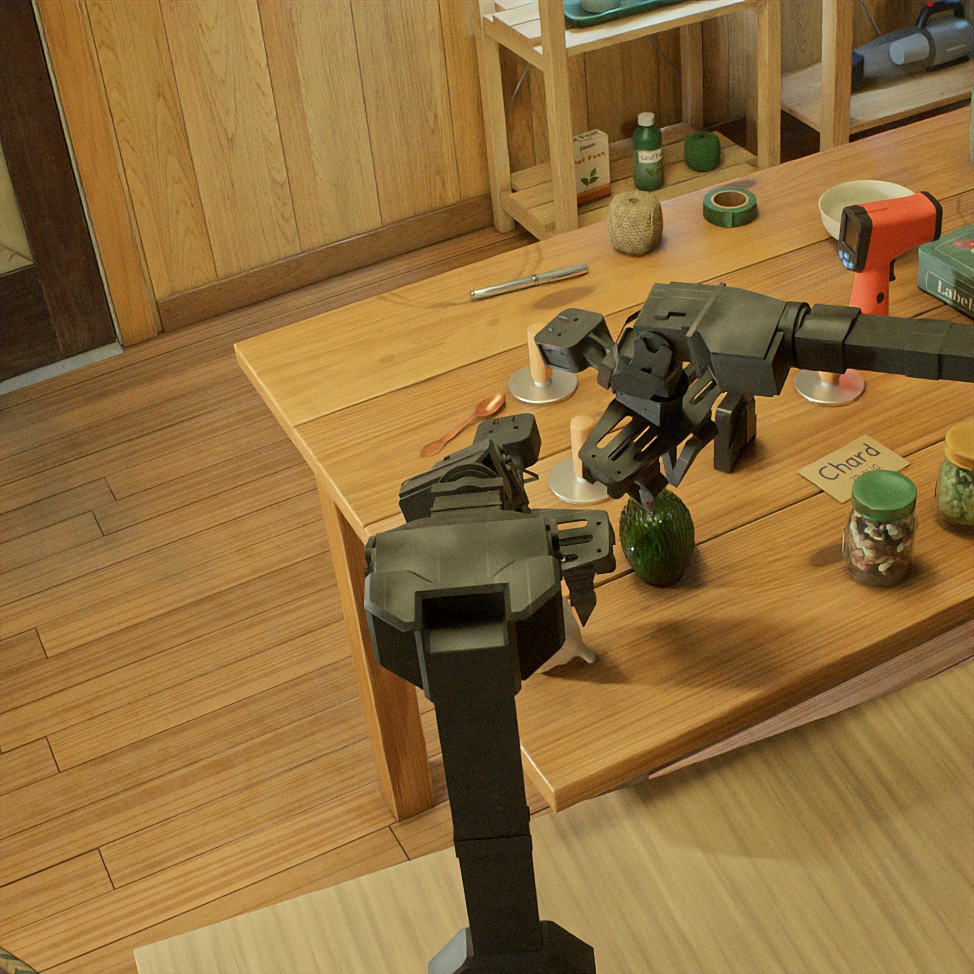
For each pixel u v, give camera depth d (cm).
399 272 324.4
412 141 317.7
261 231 312.8
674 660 125.8
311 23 293.2
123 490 273.4
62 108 279.2
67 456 283.2
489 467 105.9
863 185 177.2
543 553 78.3
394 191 322.3
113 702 232.0
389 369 162.6
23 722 230.0
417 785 207.0
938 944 108.0
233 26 286.2
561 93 285.6
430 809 210.8
